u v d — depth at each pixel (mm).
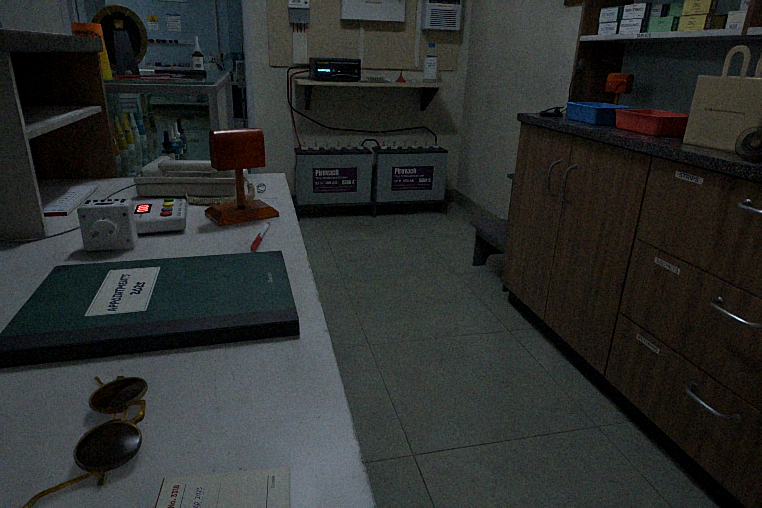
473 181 3663
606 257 1623
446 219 3566
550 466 1418
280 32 3295
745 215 1150
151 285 644
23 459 392
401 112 3678
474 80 3553
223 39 8546
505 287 2470
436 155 3522
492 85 3289
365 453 1444
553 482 1365
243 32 3335
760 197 1113
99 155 1225
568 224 1814
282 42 3318
